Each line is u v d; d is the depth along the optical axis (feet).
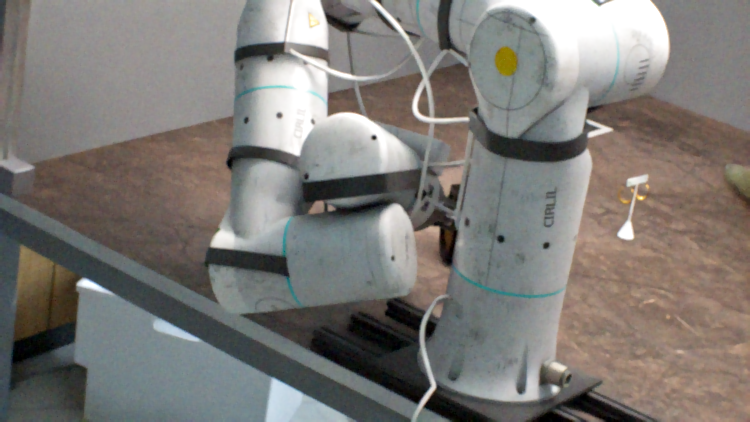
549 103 5.724
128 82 8.085
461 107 9.480
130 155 8.045
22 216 7.342
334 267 6.078
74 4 7.630
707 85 10.014
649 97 10.228
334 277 6.091
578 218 6.054
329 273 6.089
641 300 7.406
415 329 6.790
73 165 7.820
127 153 8.063
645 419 6.233
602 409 6.343
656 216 8.384
